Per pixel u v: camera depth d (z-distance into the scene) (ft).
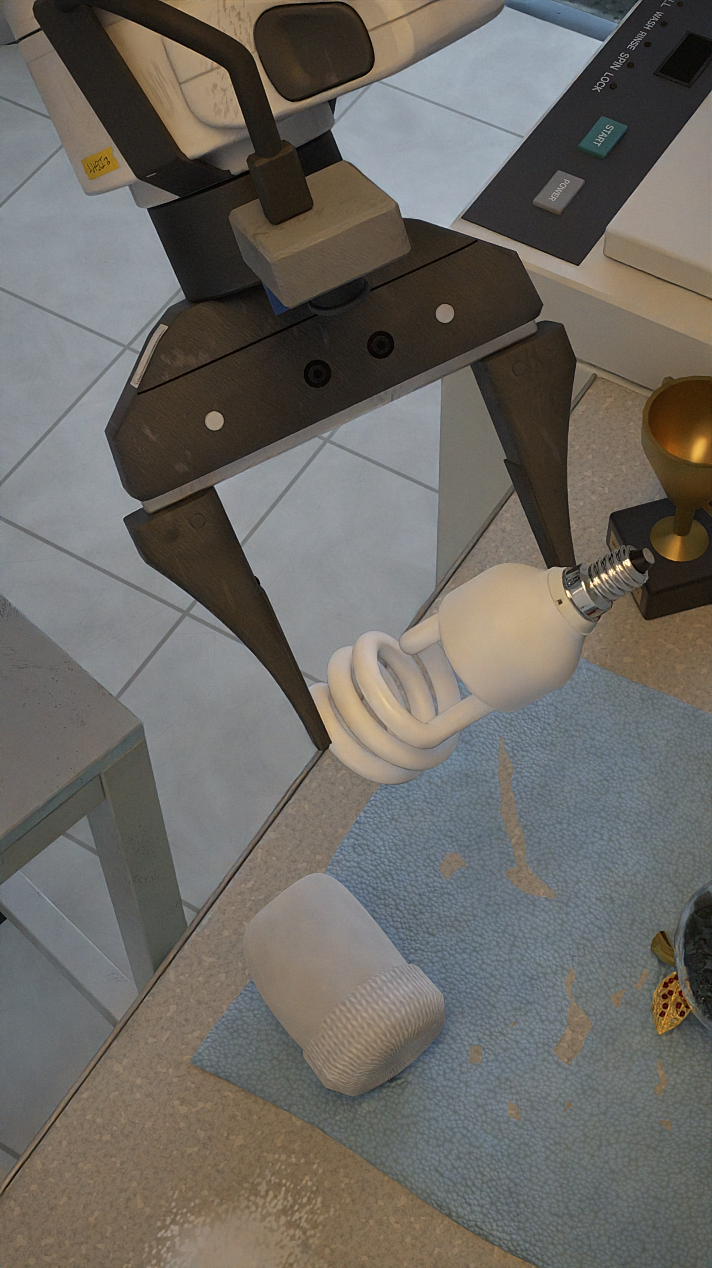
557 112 3.972
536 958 2.951
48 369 7.694
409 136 8.462
